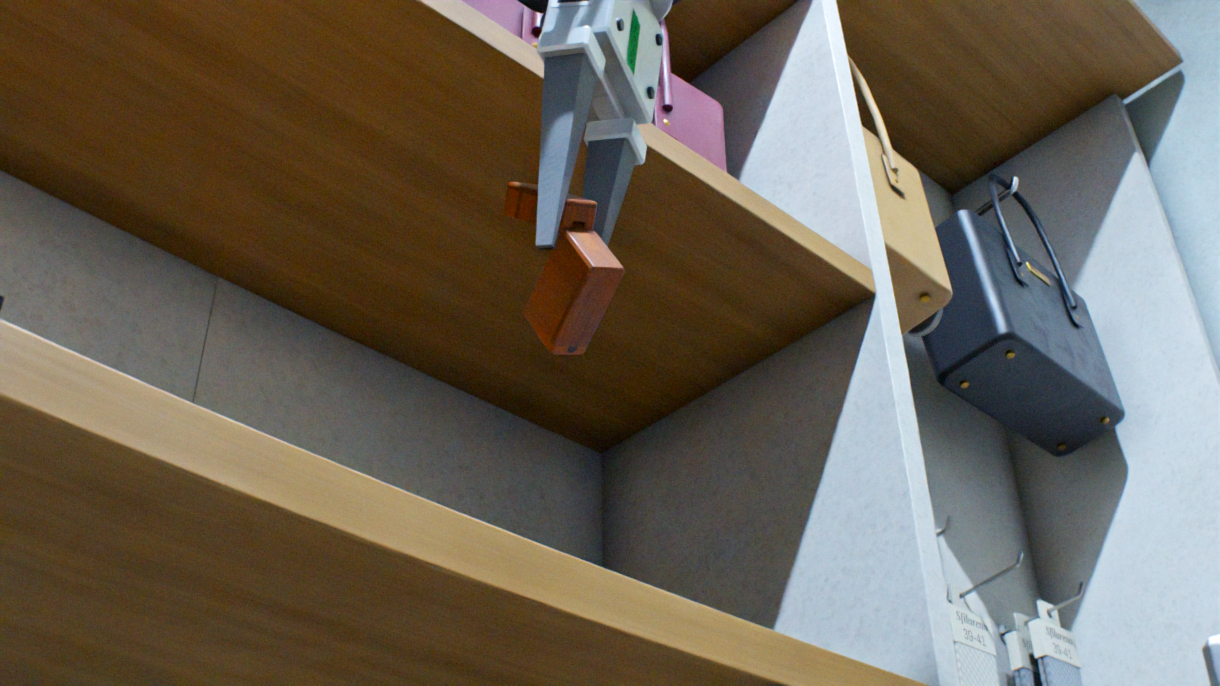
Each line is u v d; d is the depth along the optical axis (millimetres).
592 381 970
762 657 464
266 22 691
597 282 532
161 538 364
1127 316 1548
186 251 840
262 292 876
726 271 872
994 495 1511
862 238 931
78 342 759
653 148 780
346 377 902
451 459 935
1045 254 1687
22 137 751
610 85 600
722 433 955
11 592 395
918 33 1622
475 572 390
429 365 949
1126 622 1374
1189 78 1671
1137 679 1333
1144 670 1331
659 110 959
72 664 444
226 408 816
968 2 1582
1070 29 1618
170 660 438
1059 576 1466
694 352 944
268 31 696
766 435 920
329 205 809
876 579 790
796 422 903
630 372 962
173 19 686
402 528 378
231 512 351
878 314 887
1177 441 1423
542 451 1007
